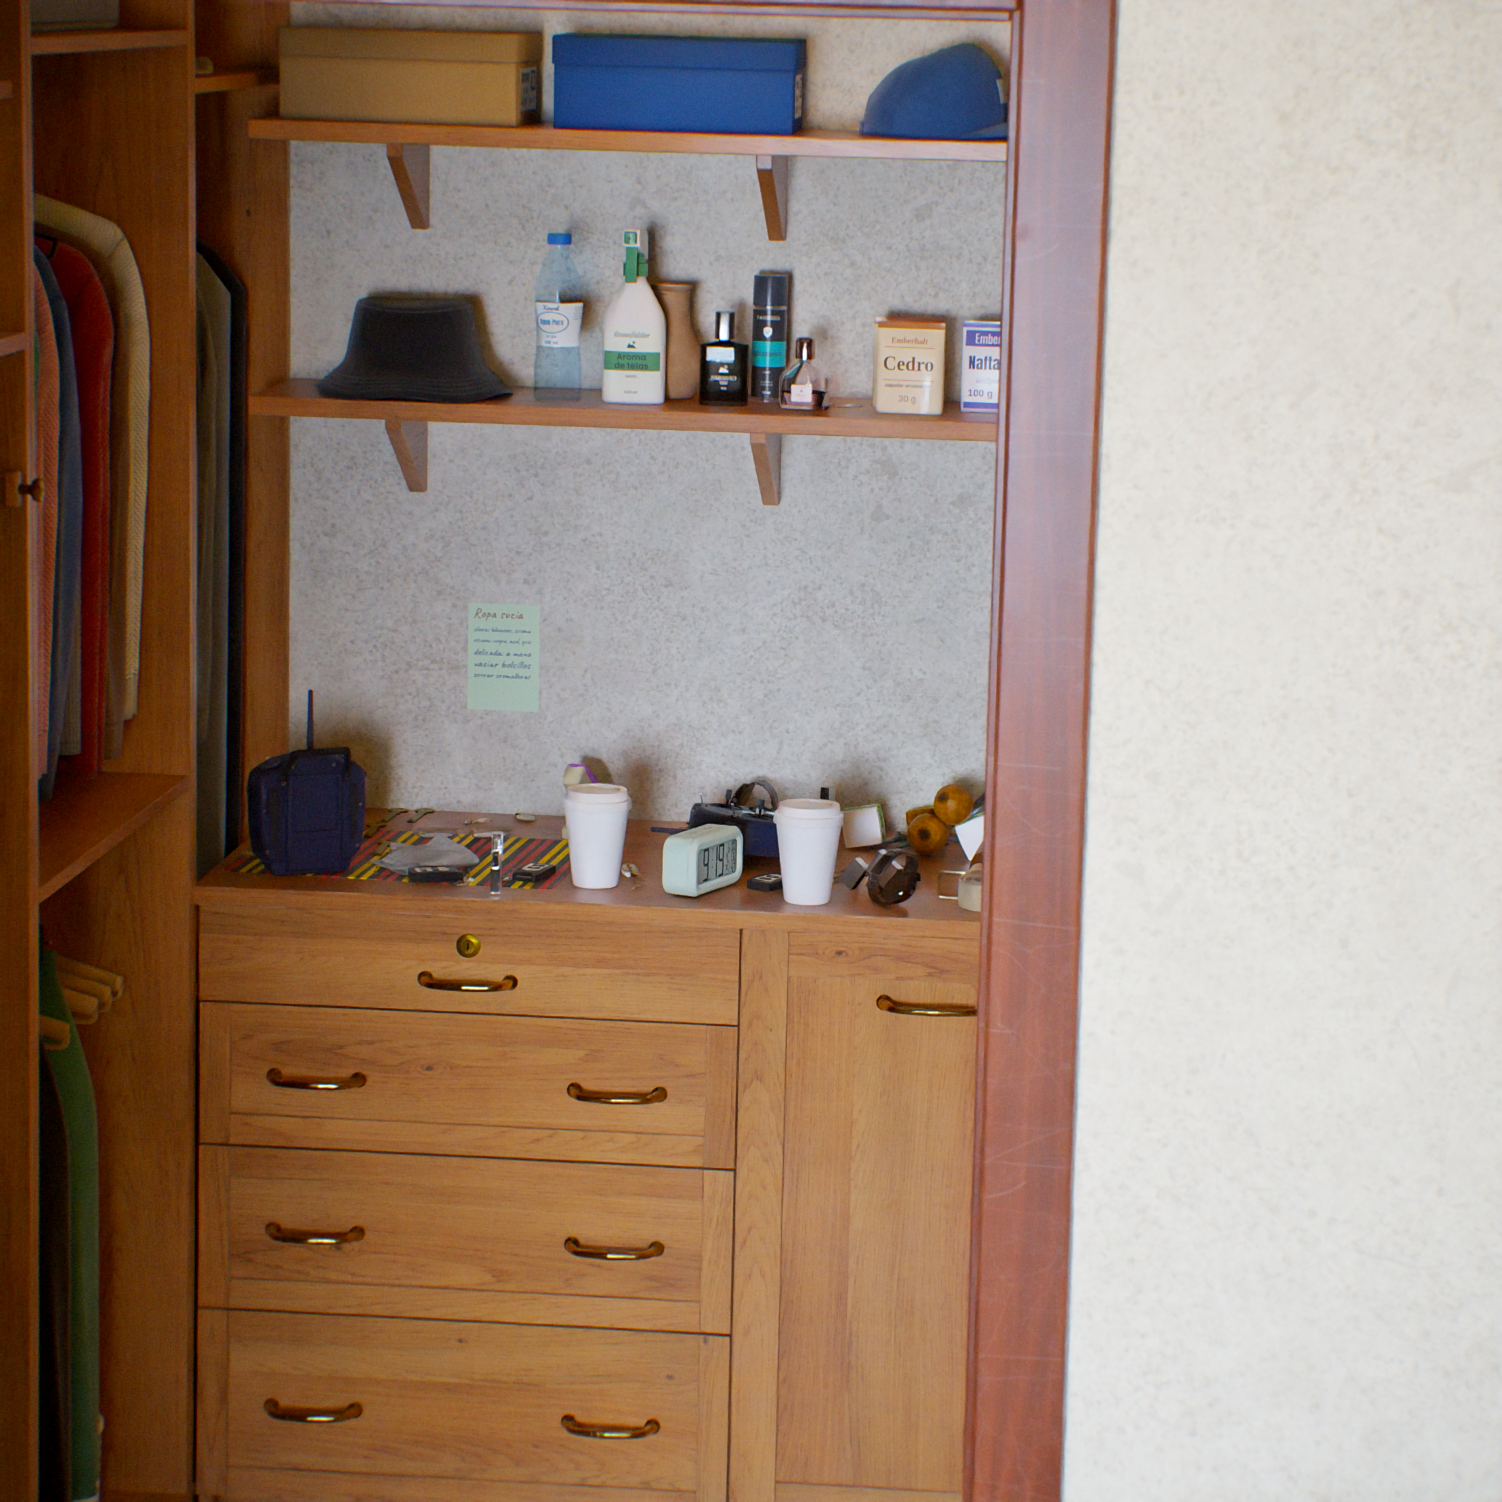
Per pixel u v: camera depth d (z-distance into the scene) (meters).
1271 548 2.823
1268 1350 2.915
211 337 5.851
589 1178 5.707
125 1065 5.702
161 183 5.498
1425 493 2.806
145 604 5.593
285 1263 5.778
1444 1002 2.862
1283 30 2.766
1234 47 2.771
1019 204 2.788
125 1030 5.694
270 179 6.061
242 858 5.845
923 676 6.107
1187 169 2.787
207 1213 5.769
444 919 5.667
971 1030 5.628
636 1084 5.687
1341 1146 2.886
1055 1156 2.892
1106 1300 2.920
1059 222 2.787
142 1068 5.701
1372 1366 2.909
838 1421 5.737
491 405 5.829
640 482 6.101
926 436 5.775
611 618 6.138
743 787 6.085
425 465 6.109
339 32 5.799
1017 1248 2.906
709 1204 5.696
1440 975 2.859
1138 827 2.863
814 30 5.969
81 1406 5.514
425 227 6.044
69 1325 5.403
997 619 2.849
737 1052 5.663
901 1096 5.653
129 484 5.441
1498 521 2.805
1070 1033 2.877
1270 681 2.837
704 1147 5.684
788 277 6.030
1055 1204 2.898
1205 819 2.857
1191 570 2.830
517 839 6.013
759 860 5.918
